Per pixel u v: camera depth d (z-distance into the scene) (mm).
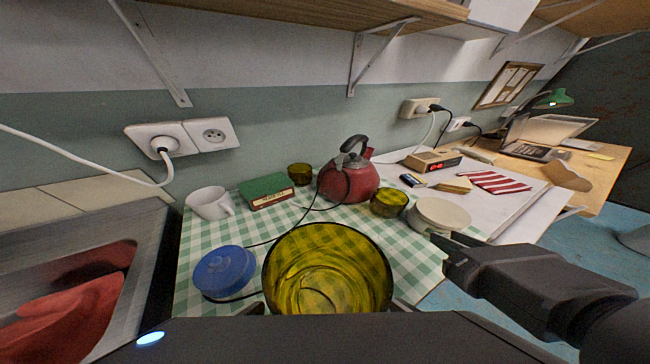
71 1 198
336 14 266
